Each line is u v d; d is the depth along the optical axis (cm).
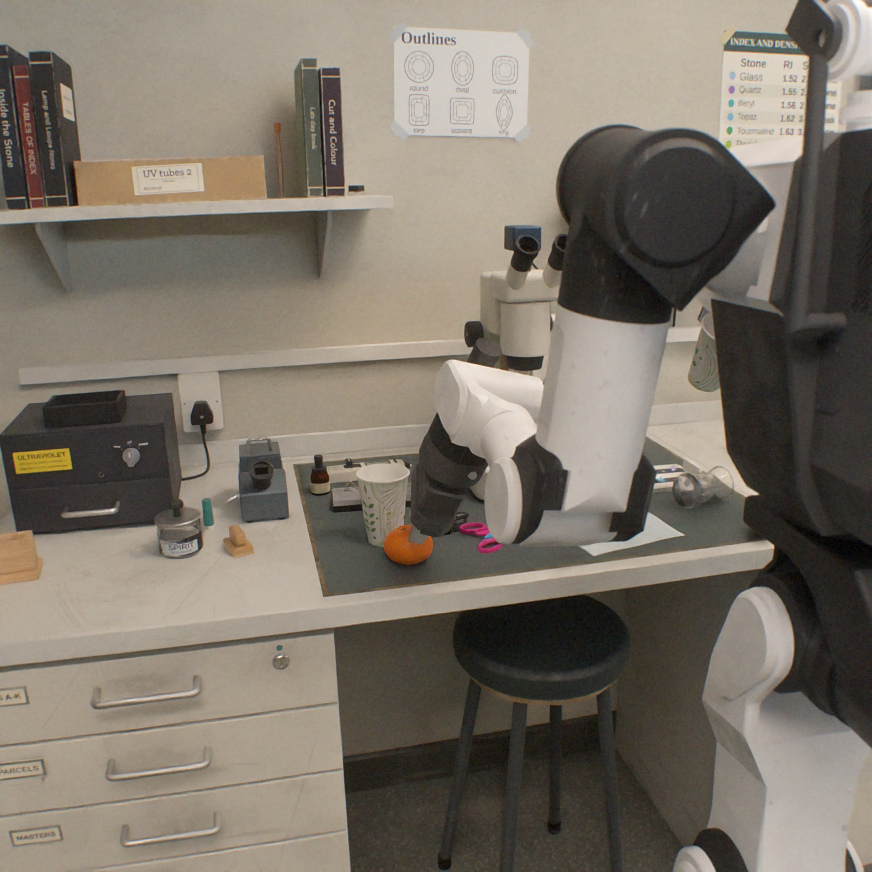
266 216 146.6
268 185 145.0
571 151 62.4
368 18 139.9
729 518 127.6
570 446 63.7
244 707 106.9
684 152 50.1
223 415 156.2
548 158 155.0
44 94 115.4
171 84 136.1
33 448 120.9
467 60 145.7
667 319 60.9
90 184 123.7
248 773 110.3
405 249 154.3
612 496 65.1
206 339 151.0
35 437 120.5
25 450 120.7
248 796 111.5
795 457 60.2
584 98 152.9
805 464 59.8
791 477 61.6
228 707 106.3
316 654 106.8
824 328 54.2
